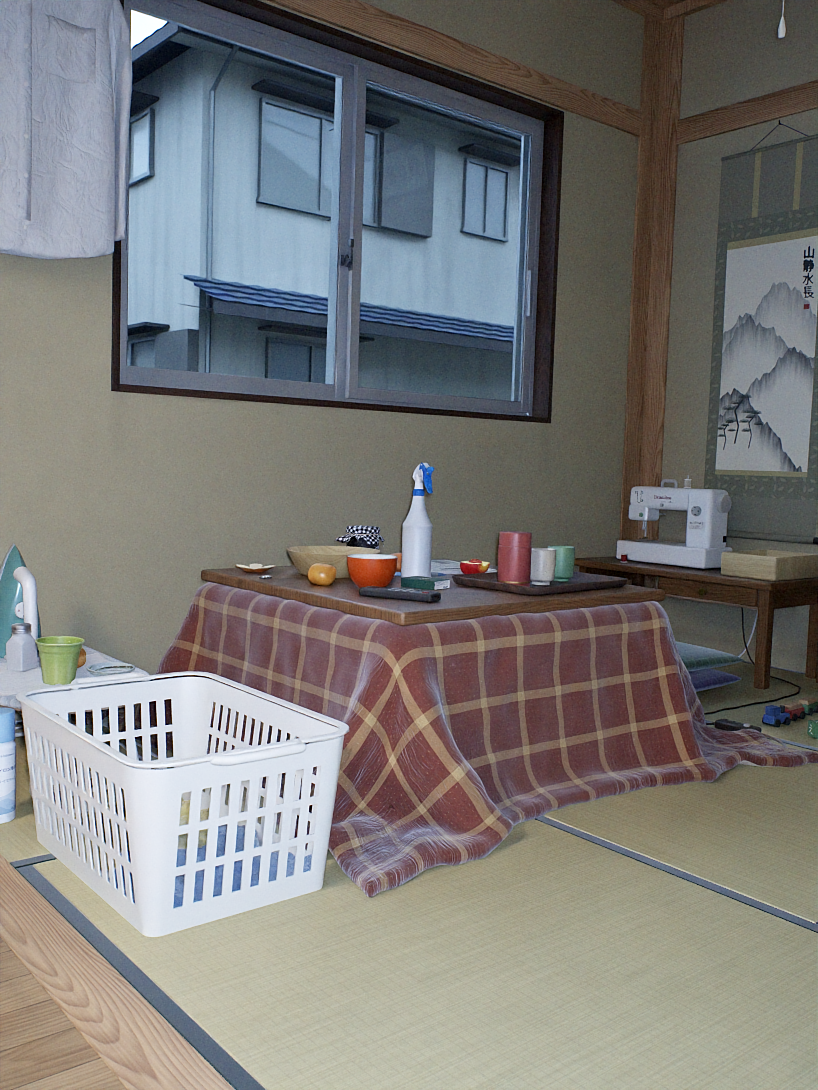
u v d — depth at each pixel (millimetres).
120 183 2480
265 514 2907
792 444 3461
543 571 2330
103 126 2427
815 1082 1116
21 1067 1096
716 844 1823
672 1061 1147
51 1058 1114
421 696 1819
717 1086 1103
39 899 1504
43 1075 1083
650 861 1734
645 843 1816
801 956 1408
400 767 1826
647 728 2226
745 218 3580
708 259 3712
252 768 1449
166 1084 1071
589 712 2148
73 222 2404
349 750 1806
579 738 2124
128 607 2664
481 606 2003
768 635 3143
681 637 3840
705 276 3724
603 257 3740
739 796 2099
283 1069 1108
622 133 3753
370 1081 1092
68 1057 1117
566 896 1581
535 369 3647
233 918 1468
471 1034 1188
